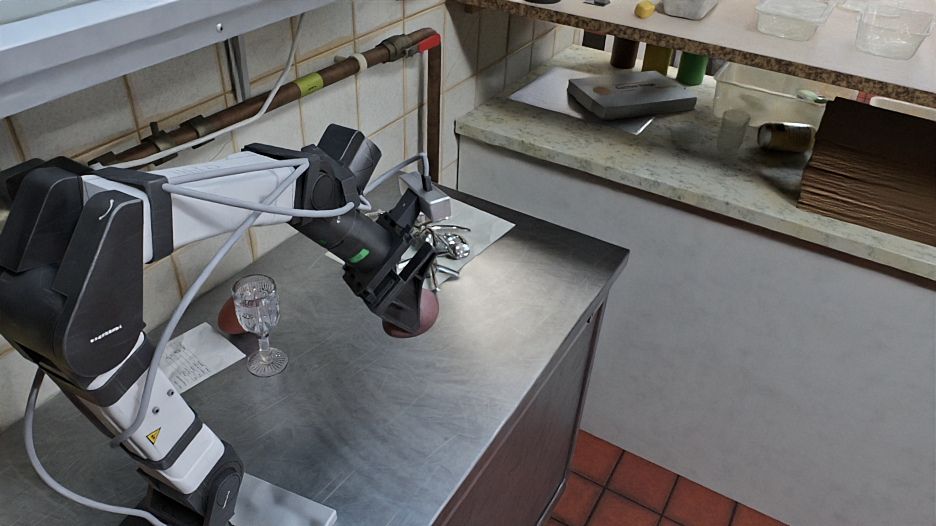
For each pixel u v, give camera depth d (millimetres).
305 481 828
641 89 1765
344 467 847
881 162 1264
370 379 968
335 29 1175
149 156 837
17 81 464
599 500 1813
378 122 1383
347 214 729
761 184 1458
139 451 578
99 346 461
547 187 1633
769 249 1420
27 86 471
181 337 1018
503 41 1736
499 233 1278
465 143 1693
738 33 1251
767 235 1407
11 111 468
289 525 762
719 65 3064
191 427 606
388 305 765
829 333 1445
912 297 1316
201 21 577
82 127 837
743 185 1451
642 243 1574
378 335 1042
